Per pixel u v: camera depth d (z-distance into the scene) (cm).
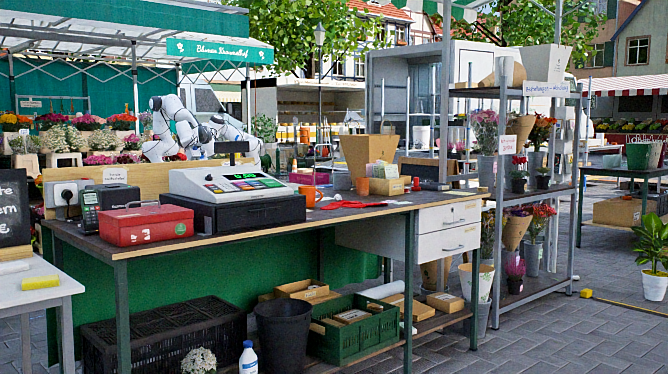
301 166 1267.5
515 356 297.2
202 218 190.5
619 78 1965.2
